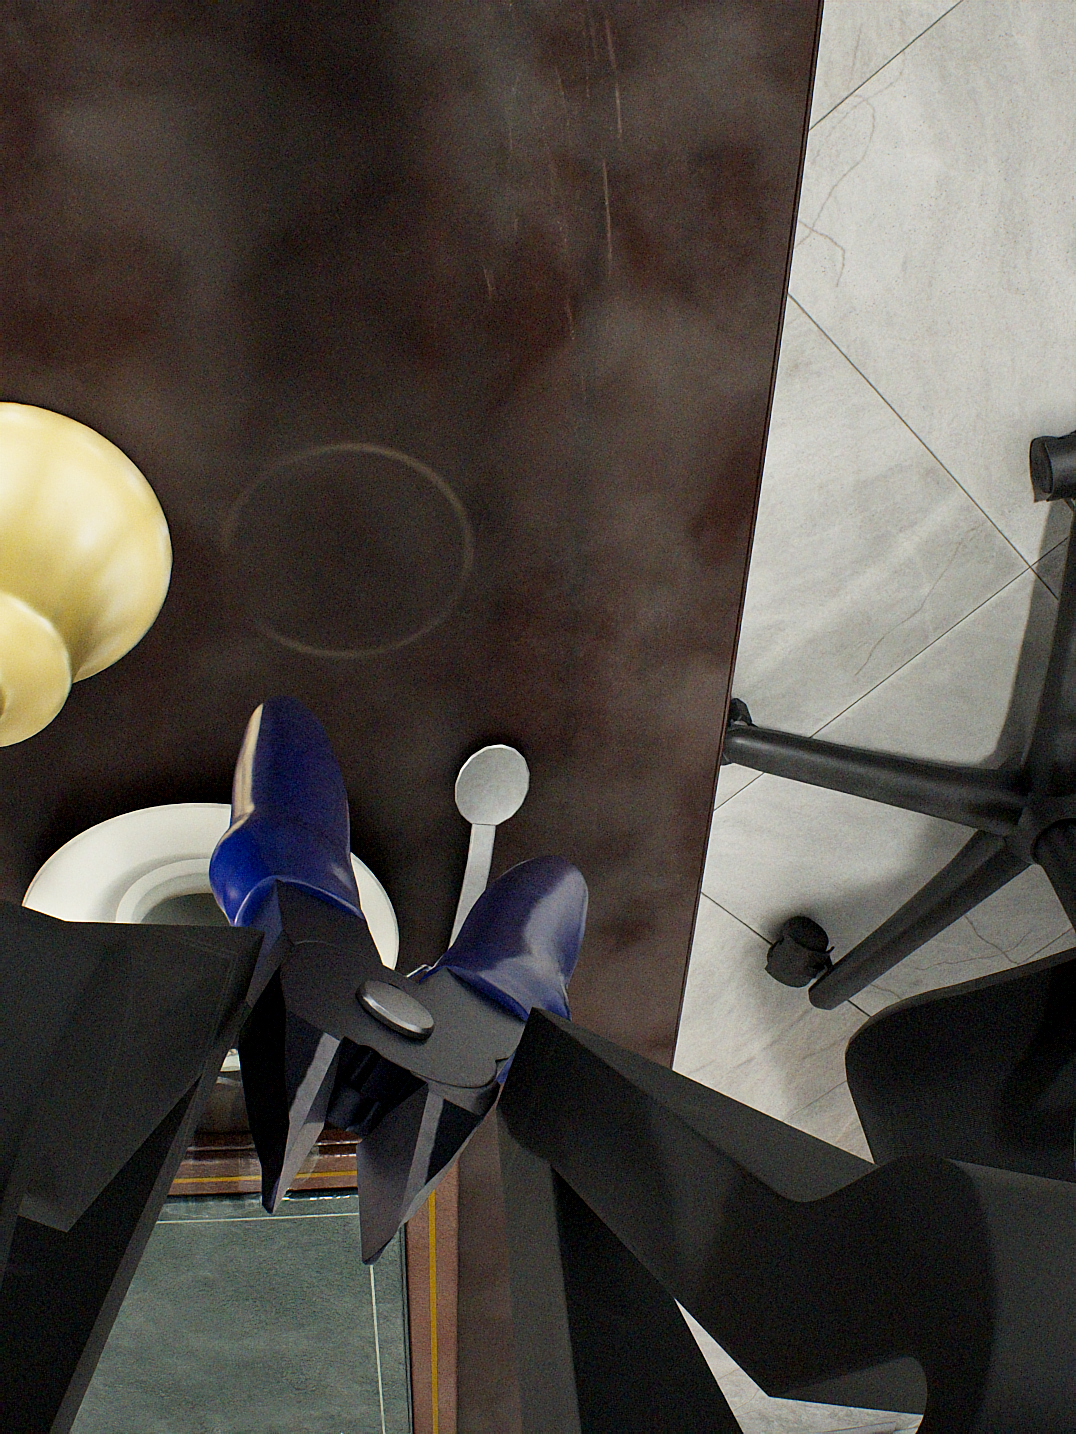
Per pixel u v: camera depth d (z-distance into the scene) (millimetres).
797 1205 79
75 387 348
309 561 386
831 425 1237
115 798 425
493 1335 628
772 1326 77
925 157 1102
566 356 361
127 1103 77
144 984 87
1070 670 1281
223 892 144
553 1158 116
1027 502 1307
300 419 362
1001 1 1031
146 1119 87
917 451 1262
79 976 57
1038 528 1326
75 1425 614
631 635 414
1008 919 1639
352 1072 117
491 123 324
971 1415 59
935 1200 67
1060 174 1121
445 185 331
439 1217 545
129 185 321
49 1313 89
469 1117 116
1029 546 1337
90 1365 94
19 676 326
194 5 299
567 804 448
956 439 1259
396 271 342
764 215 345
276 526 379
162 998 85
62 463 348
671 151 333
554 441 375
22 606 323
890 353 1202
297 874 142
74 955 58
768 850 1523
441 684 415
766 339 365
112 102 309
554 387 366
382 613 399
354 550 386
